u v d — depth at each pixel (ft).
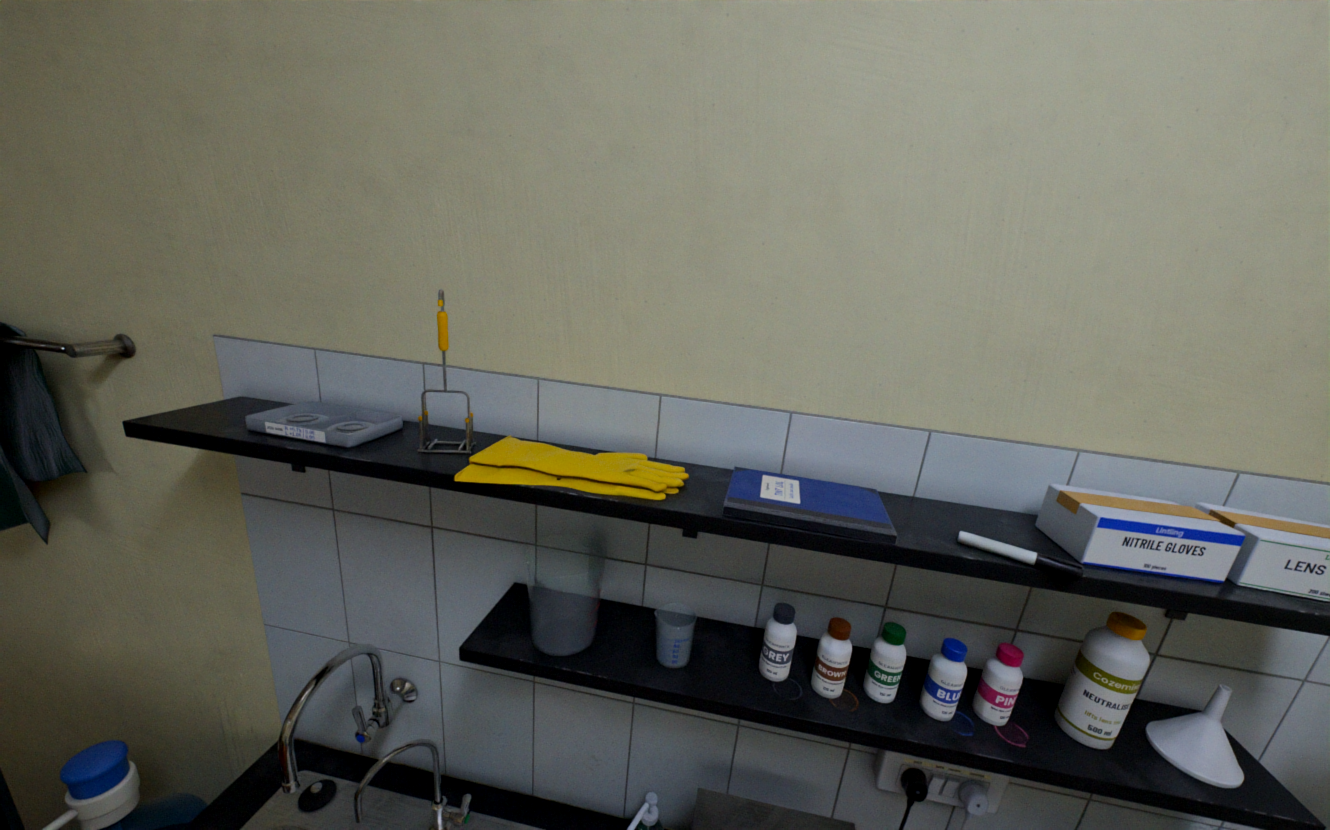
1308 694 2.457
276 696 3.679
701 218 2.314
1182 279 2.086
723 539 2.724
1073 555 2.020
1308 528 1.995
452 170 2.432
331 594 3.283
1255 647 2.434
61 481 3.420
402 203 2.516
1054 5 1.907
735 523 2.050
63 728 4.208
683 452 2.621
